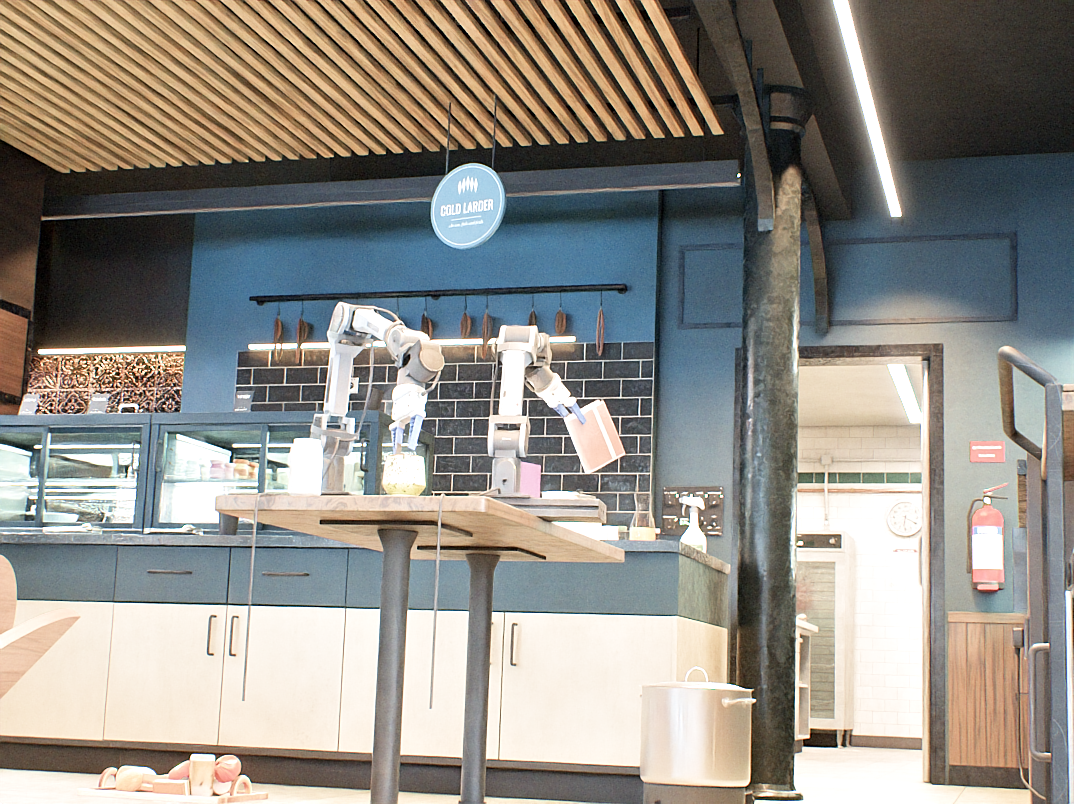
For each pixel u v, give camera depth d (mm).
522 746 5723
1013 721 7801
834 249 8442
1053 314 8079
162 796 5051
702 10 5929
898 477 13979
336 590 6013
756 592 6352
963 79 7294
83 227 9732
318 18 5928
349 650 5963
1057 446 2471
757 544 6383
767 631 6313
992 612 7916
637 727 5622
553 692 5725
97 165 7793
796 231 6626
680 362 8567
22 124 7209
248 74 6504
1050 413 2482
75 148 7507
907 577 13816
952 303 8226
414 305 8948
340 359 3764
